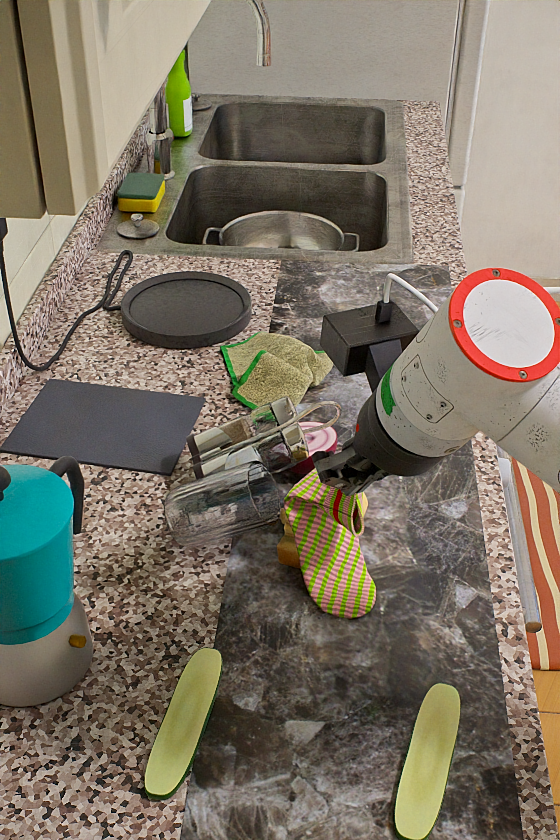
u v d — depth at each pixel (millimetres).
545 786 752
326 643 865
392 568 942
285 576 932
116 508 1013
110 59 296
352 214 1815
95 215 1516
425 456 712
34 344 1250
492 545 971
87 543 970
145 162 1788
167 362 1243
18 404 1165
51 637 788
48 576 741
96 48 279
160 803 739
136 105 334
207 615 893
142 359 1248
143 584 925
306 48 2099
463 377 598
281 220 1773
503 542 974
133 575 934
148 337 1270
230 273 1442
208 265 1463
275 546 966
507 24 2719
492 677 836
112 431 1115
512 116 2870
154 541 973
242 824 724
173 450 1087
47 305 1296
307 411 1008
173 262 1470
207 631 878
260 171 1786
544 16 2698
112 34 296
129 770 762
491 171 2975
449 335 591
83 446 1092
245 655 854
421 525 992
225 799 740
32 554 714
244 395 1163
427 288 1404
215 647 861
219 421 1139
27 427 1121
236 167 1786
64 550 748
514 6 2689
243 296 1349
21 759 769
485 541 976
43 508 737
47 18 265
